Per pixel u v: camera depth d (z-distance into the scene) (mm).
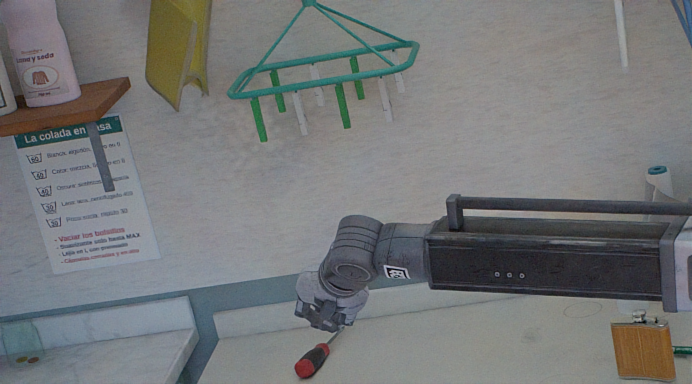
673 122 2708
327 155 2804
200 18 2700
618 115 2713
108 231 2908
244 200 2859
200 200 2868
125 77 2774
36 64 2657
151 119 2813
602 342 2613
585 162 2756
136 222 2894
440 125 2757
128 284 2957
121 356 2900
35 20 2626
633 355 2446
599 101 2707
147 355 2880
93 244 2923
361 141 2786
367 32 2701
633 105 2703
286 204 2853
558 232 1815
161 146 2832
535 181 2781
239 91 2571
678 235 1745
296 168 2821
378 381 2649
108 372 2843
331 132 2785
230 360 2860
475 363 2638
